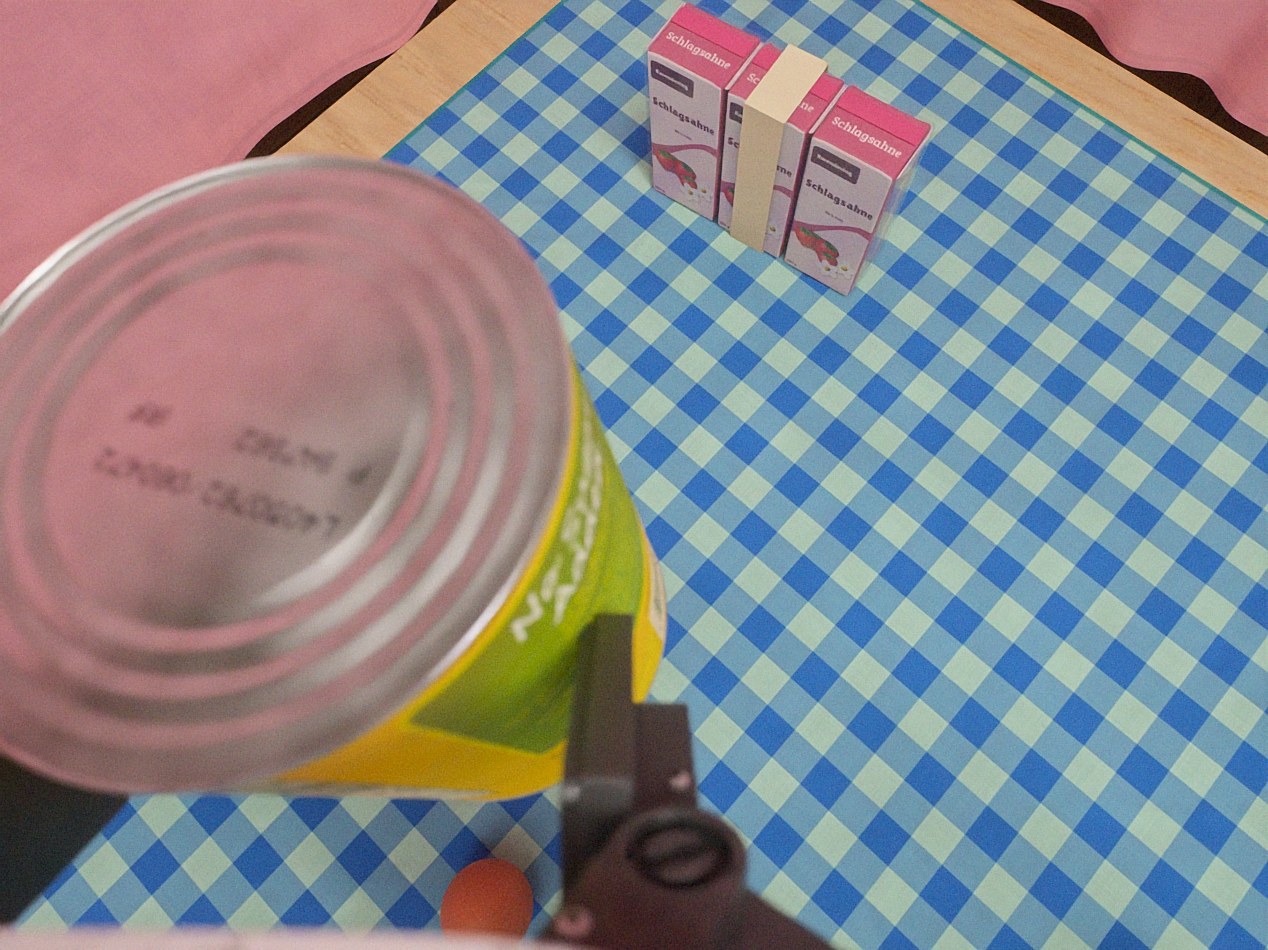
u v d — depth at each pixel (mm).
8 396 96
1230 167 533
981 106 553
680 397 501
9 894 96
